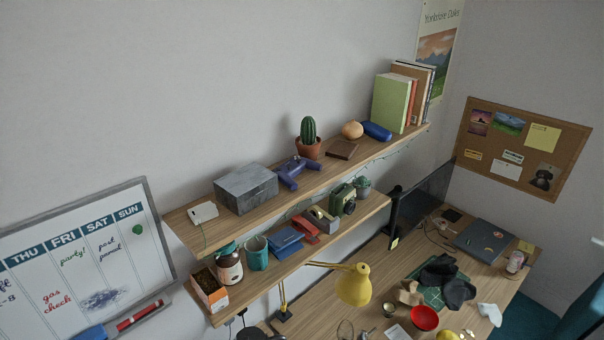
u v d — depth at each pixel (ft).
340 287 4.094
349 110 4.387
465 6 5.430
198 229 2.878
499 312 5.022
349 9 3.652
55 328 2.741
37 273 2.472
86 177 2.476
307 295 5.322
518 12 5.171
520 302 6.215
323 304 5.181
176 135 2.838
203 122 2.967
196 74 2.744
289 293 5.213
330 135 4.320
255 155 3.555
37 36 1.974
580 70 4.881
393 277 5.606
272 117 3.506
